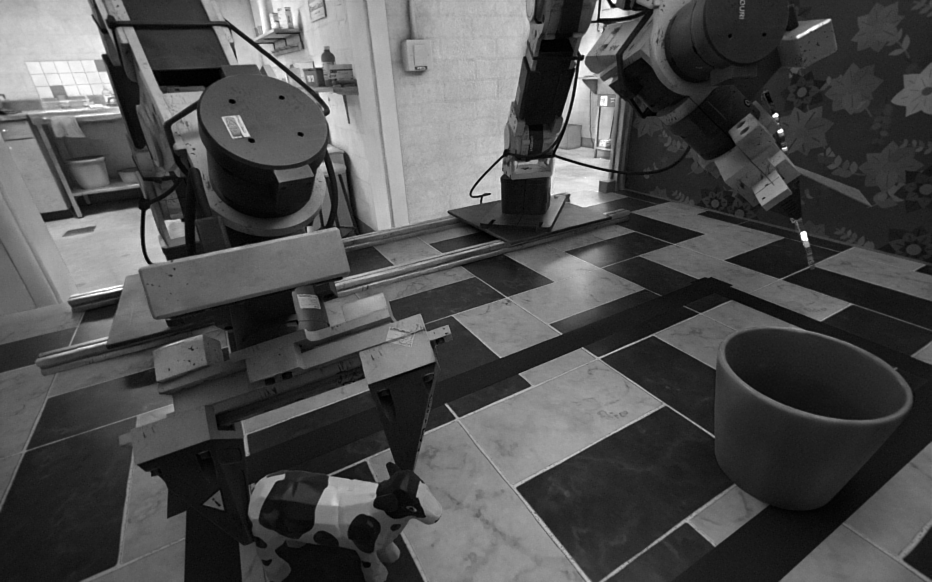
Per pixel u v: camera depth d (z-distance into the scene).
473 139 1.671
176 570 0.294
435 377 0.280
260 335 0.261
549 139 0.756
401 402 0.264
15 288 1.074
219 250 0.218
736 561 0.283
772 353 0.350
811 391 0.344
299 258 0.221
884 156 0.660
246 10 4.629
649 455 0.361
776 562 0.281
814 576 0.273
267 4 3.442
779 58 0.370
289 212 0.263
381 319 0.272
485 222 0.800
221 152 0.213
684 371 0.456
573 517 0.315
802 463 0.281
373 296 0.301
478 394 0.438
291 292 0.249
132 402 0.450
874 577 0.271
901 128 0.636
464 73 1.558
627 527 0.307
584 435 0.384
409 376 0.264
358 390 0.451
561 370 0.466
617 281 0.646
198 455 0.255
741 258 0.700
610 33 0.408
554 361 0.480
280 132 0.228
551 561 0.288
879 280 0.614
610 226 0.860
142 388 0.470
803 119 0.736
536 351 0.498
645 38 0.350
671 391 0.429
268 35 3.394
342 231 3.224
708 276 0.648
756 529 0.301
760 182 0.366
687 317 0.549
